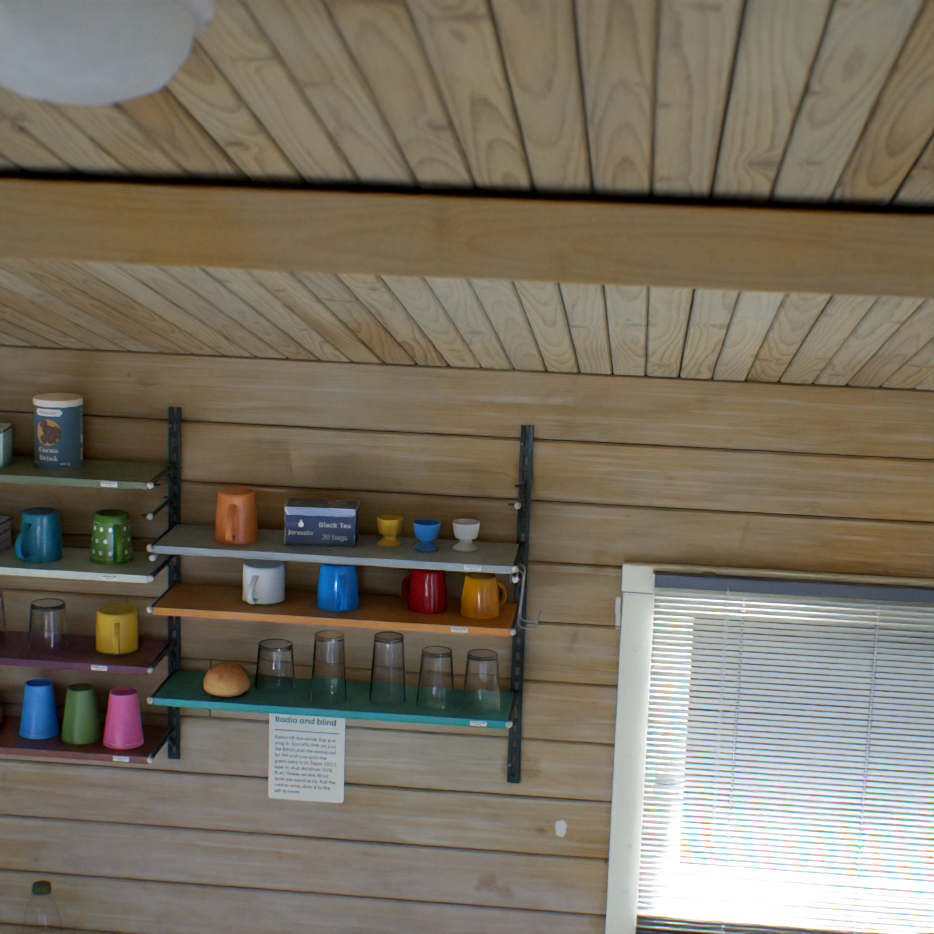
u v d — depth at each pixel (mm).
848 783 3493
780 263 1895
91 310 3011
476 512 3509
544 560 3515
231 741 3650
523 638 3541
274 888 3701
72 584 3622
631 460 3459
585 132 1696
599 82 1519
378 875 3672
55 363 3539
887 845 3509
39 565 3462
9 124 1785
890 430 3398
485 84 1544
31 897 3760
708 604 3455
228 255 1953
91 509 3588
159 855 3713
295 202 1935
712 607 3449
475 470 3493
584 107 1626
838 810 3501
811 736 3479
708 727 3501
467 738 3598
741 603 3443
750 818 3527
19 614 3645
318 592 3452
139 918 3744
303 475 3530
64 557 3523
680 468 3452
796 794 3501
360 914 3692
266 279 2600
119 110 1711
